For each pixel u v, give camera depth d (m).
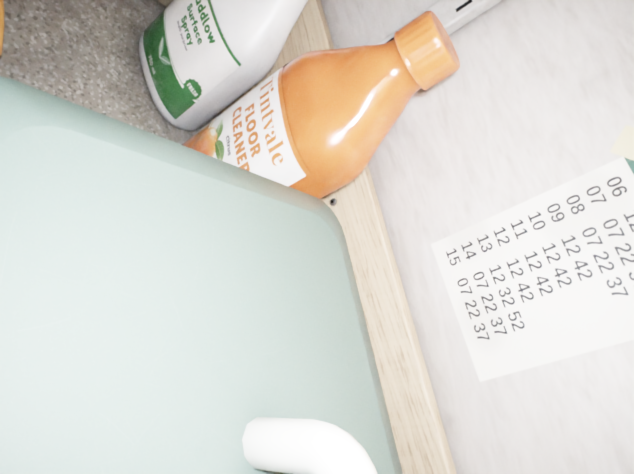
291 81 0.302
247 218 0.188
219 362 0.148
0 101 0.125
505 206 0.311
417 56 0.264
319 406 0.179
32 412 0.102
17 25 0.332
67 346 0.113
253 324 0.167
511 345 0.293
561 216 0.287
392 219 0.361
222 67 0.370
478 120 0.332
